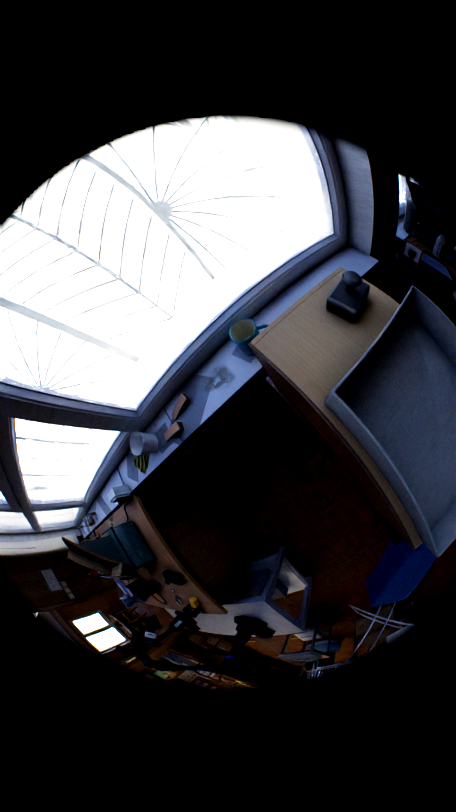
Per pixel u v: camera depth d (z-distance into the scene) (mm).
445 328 86
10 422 180
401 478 98
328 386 207
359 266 378
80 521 994
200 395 561
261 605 391
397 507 127
